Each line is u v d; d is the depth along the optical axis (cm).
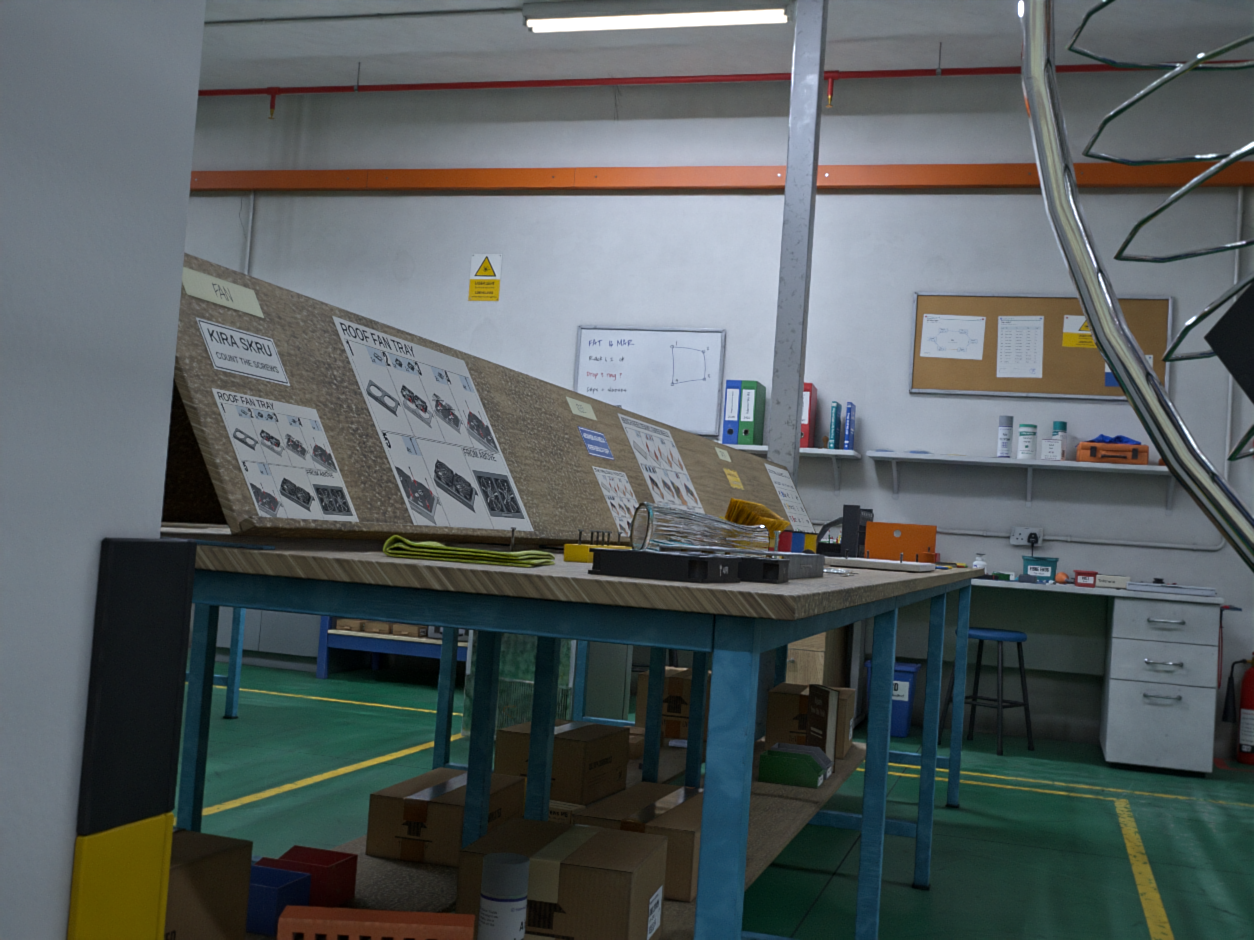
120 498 47.9
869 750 235.7
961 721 463.5
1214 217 649.7
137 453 48.7
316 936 155.5
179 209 50.2
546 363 741.2
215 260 804.3
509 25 661.0
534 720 253.3
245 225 800.0
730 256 715.8
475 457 203.2
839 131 703.7
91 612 46.8
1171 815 476.6
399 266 770.0
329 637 691.9
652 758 369.8
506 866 191.4
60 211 44.3
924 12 609.2
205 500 185.5
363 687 669.2
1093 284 31.4
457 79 747.9
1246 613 634.7
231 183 795.9
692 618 122.9
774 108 714.2
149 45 48.1
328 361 170.5
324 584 133.5
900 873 363.2
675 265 724.0
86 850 46.4
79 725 46.5
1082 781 536.9
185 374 137.6
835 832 409.2
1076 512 658.9
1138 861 398.4
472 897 209.3
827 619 162.8
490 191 757.1
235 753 469.1
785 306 499.7
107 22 45.9
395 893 245.8
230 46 720.0
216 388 142.1
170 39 49.2
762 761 385.2
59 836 45.8
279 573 131.6
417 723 565.6
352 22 672.0
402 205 771.9
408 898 243.2
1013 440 669.3
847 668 685.0
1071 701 654.0
